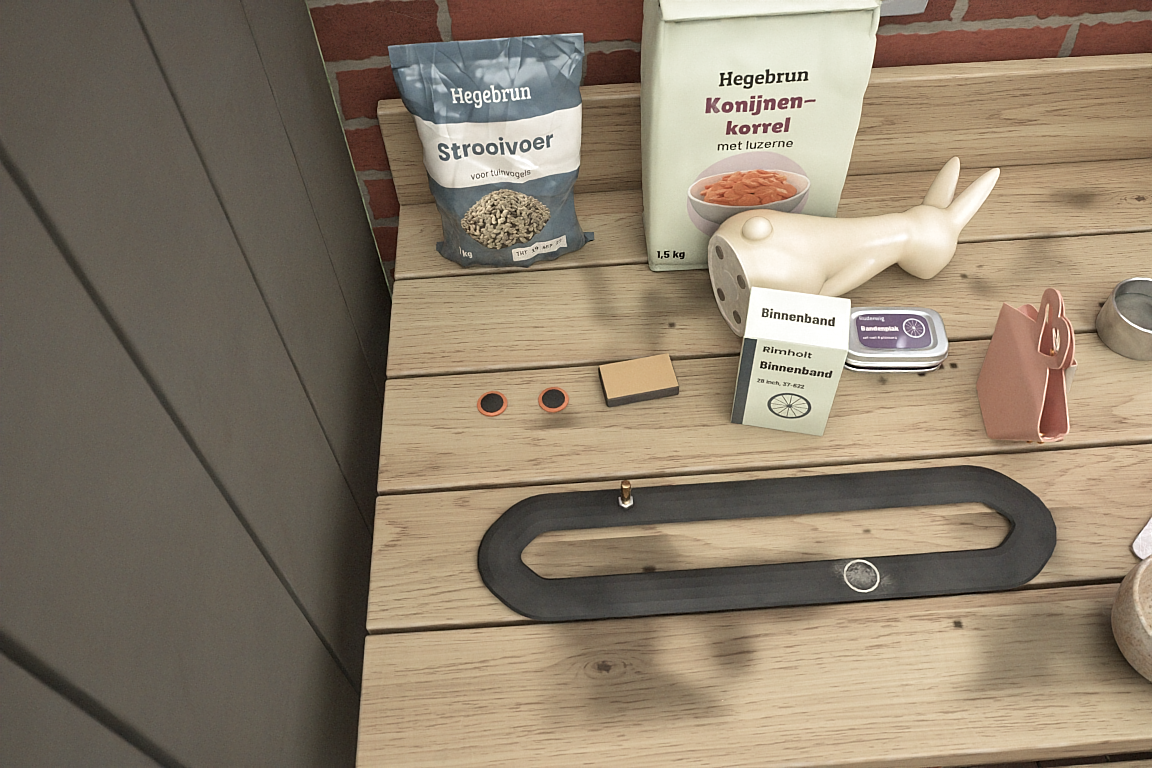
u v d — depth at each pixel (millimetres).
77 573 370
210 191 539
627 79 855
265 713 571
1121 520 695
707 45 675
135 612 416
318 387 740
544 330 823
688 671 642
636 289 847
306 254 730
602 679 642
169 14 495
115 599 399
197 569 486
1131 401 756
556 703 633
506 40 715
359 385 881
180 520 470
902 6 783
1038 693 623
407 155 874
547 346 813
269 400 620
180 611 462
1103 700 619
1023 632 648
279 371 645
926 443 741
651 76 700
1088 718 612
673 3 664
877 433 748
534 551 700
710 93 699
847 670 638
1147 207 883
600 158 889
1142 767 1174
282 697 604
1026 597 663
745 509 705
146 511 434
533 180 785
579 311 835
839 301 687
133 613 414
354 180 916
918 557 677
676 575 677
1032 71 835
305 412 700
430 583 688
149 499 438
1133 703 617
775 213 759
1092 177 910
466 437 761
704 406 770
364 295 928
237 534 546
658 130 728
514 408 776
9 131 343
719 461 739
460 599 680
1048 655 638
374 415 937
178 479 471
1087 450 731
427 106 739
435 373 805
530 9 795
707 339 810
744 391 723
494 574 682
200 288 515
